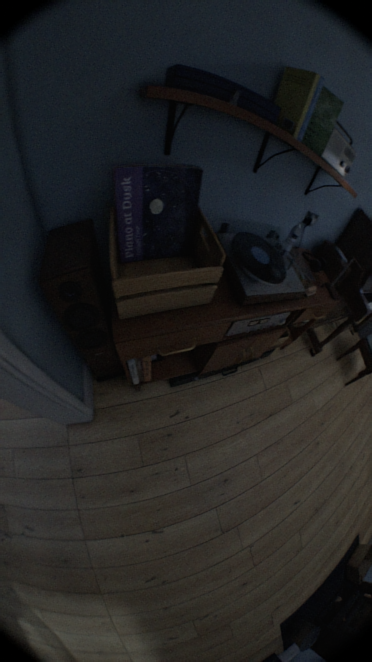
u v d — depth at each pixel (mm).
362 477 1106
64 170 450
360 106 272
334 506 979
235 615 556
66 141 375
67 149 398
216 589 676
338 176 458
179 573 721
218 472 1073
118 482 938
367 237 850
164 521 880
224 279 768
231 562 784
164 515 899
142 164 464
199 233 661
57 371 685
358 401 1530
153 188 517
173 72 240
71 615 372
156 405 1203
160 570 716
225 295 728
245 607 590
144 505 906
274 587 665
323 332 1860
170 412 1200
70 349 893
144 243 650
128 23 139
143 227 604
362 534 785
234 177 675
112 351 958
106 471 951
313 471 1131
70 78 219
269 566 762
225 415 1255
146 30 171
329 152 430
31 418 950
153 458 1050
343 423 1371
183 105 404
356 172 615
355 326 1942
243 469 1101
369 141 412
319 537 850
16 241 392
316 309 922
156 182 506
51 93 226
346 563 647
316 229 1027
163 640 414
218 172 645
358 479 1097
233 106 290
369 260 880
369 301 1157
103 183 556
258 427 1251
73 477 878
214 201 762
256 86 349
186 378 1198
